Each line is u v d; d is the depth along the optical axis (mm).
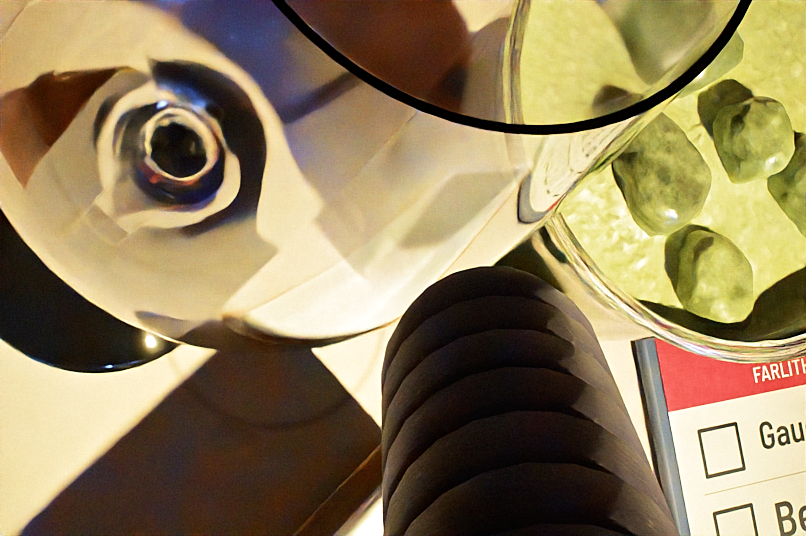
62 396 307
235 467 321
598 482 65
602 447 69
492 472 66
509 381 75
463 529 62
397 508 71
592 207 236
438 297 91
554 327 85
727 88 252
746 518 372
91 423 309
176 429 317
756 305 246
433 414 75
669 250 241
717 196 247
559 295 92
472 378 77
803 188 247
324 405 332
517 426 70
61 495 304
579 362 80
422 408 77
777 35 258
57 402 307
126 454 311
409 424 77
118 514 308
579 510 62
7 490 299
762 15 258
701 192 239
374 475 295
